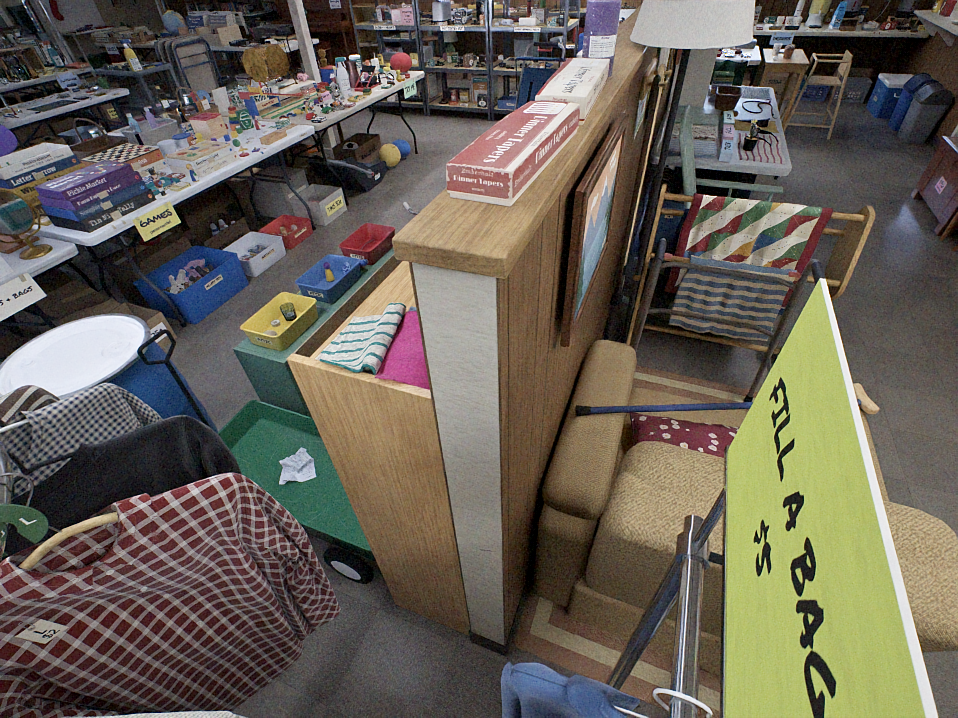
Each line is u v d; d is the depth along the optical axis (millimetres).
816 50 6164
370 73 4666
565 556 1320
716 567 755
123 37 6874
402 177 4595
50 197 2233
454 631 1588
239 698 1102
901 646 172
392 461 954
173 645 884
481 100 5760
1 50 5229
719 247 2102
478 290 561
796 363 347
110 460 774
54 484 718
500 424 719
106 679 799
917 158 4449
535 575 1502
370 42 8008
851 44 5718
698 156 2693
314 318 2039
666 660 1497
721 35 1163
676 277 2275
